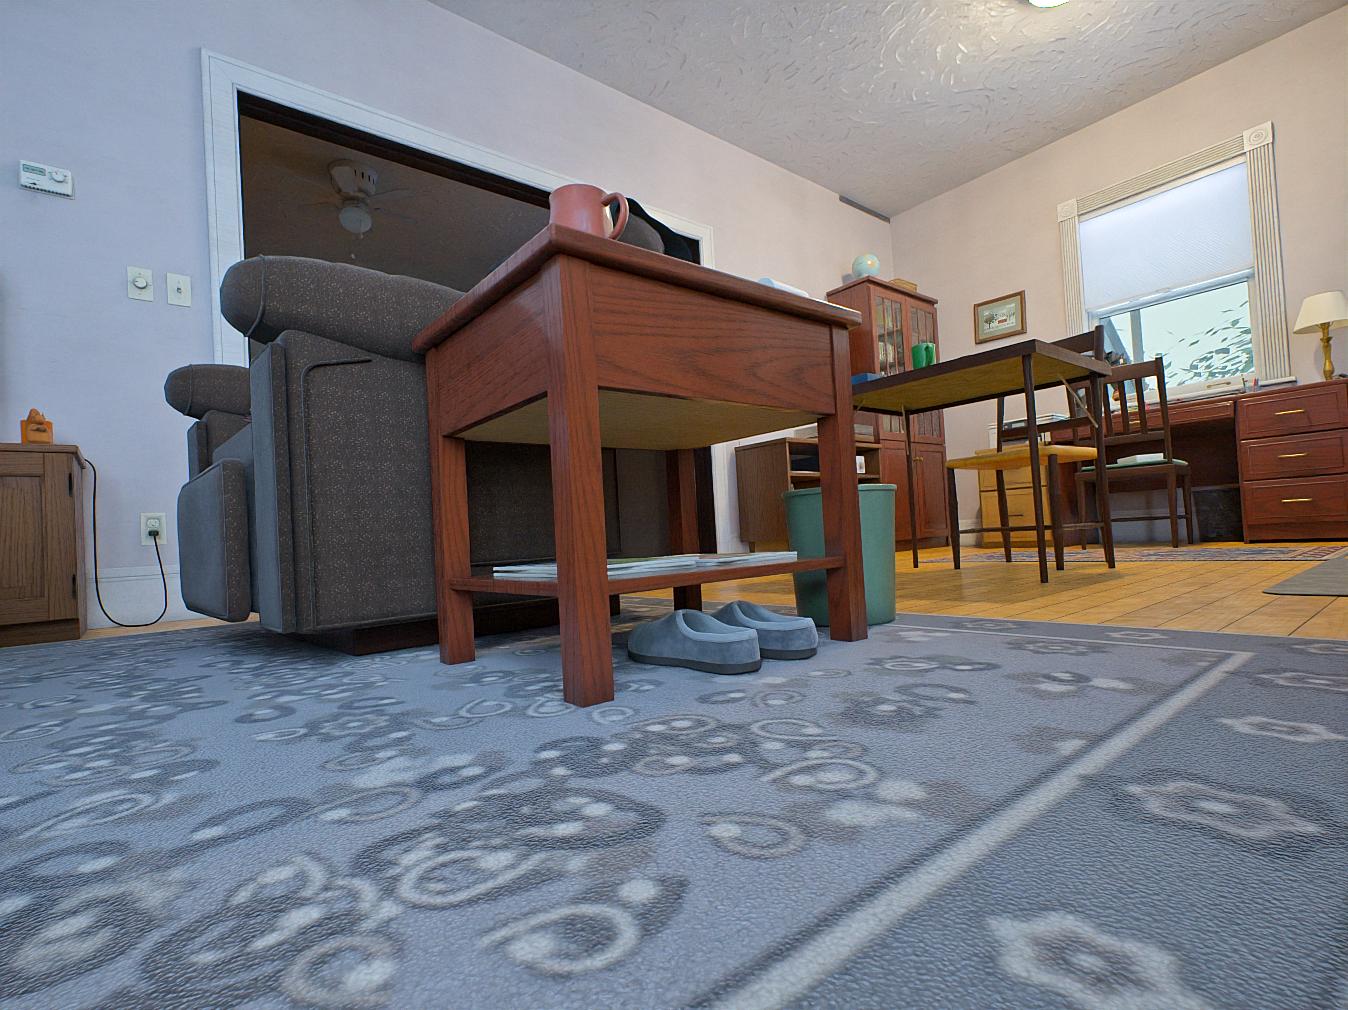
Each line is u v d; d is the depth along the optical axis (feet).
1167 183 13.151
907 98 12.918
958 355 16.552
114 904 1.233
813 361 3.496
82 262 7.323
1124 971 0.900
